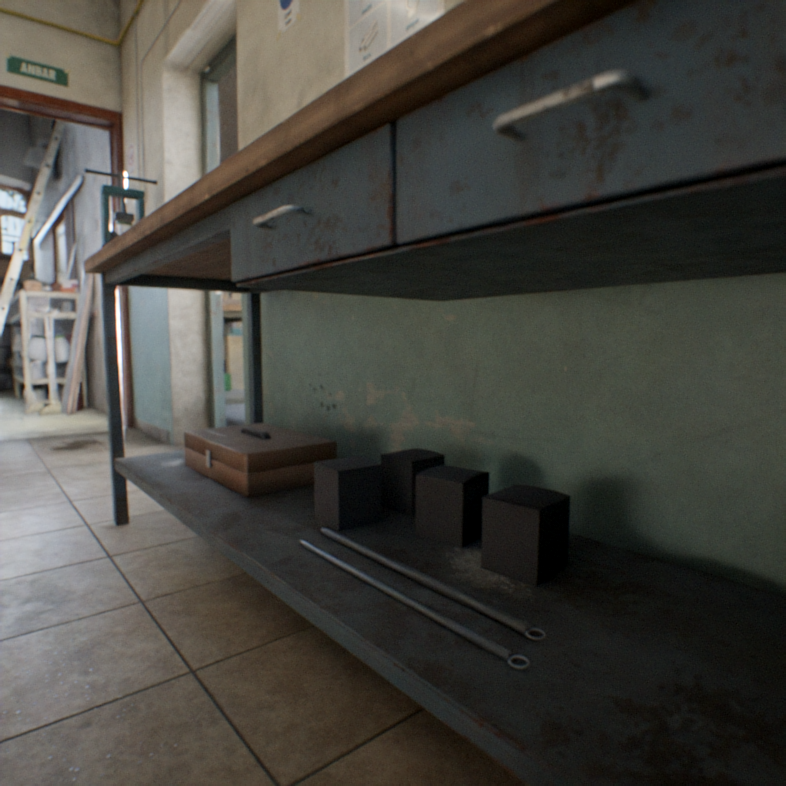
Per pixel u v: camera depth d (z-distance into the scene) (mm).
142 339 3397
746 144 297
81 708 817
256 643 1013
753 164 297
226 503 1191
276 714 813
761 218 394
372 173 562
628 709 506
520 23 371
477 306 1215
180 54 2751
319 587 776
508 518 799
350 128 559
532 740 468
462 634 636
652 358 916
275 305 1965
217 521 1068
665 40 327
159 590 1232
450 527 934
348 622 676
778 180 302
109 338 1624
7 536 1567
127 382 3666
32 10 3124
